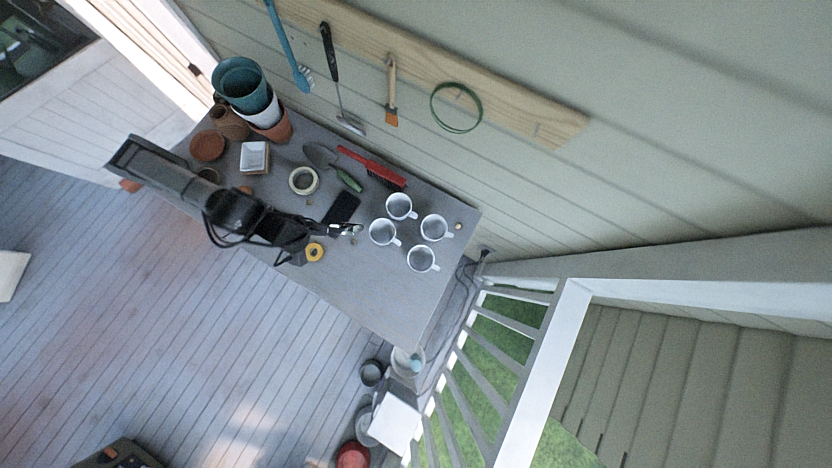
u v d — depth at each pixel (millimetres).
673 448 844
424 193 868
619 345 1205
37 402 1478
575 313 742
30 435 1440
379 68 518
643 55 285
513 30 329
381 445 1436
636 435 957
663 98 308
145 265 1666
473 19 342
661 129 337
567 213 634
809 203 321
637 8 248
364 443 1389
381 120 708
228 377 1516
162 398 1488
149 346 1552
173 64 1552
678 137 335
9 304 1604
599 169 451
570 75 339
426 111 570
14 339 1556
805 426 641
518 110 407
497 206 796
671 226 490
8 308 1598
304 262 543
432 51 396
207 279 1647
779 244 363
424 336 1575
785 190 323
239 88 734
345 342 1564
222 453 1425
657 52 277
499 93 397
